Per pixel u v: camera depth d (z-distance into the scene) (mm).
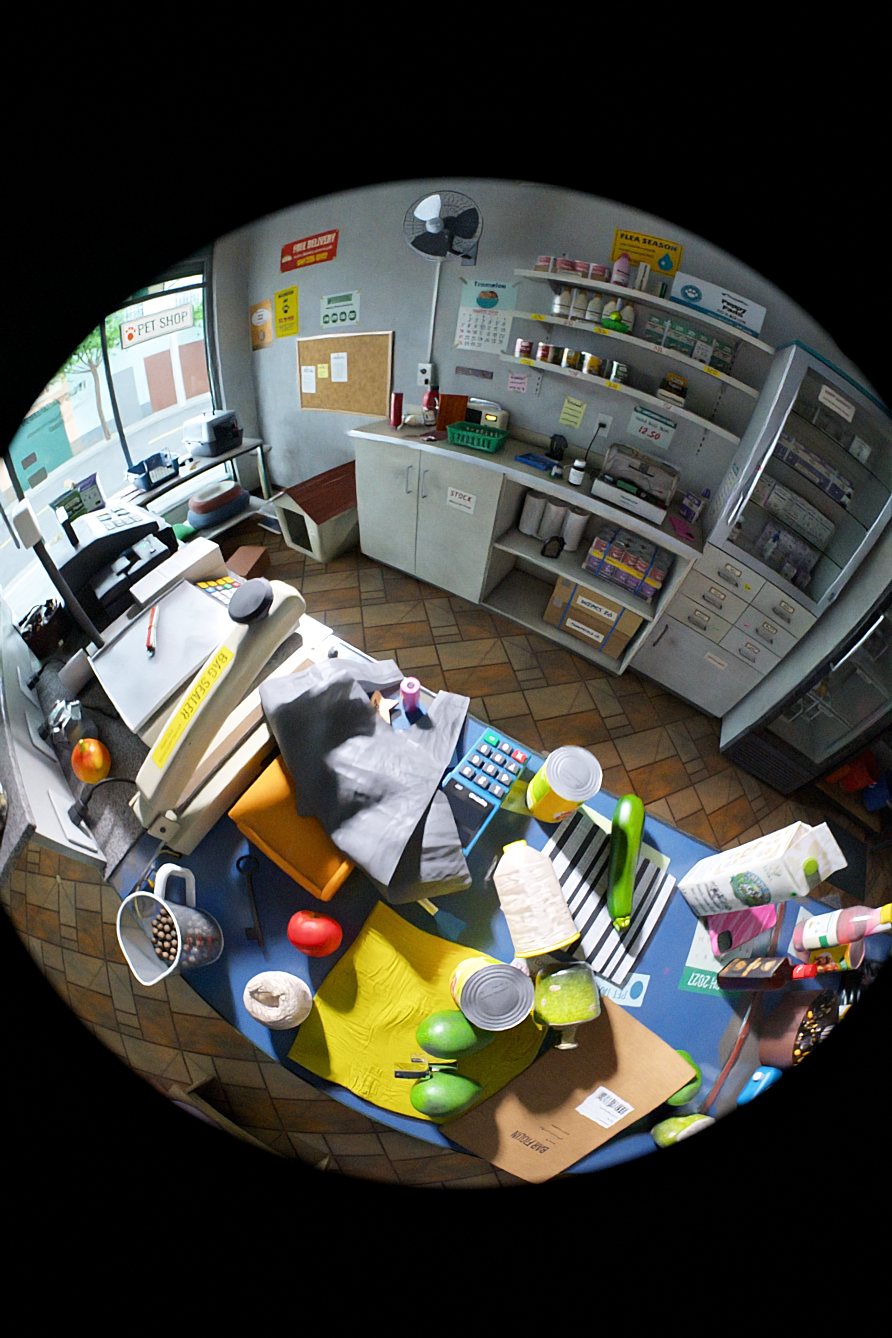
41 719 418
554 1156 166
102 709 486
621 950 378
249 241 875
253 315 1480
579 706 1754
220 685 363
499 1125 210
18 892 634
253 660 387
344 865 380
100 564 560
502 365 1344
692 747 1674
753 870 299
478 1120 216
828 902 1100
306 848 397
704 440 1126
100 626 602
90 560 528
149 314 836
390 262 1014
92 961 659
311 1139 466
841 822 1411
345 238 893
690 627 1487
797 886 242
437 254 816
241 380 1910
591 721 1708
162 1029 610
